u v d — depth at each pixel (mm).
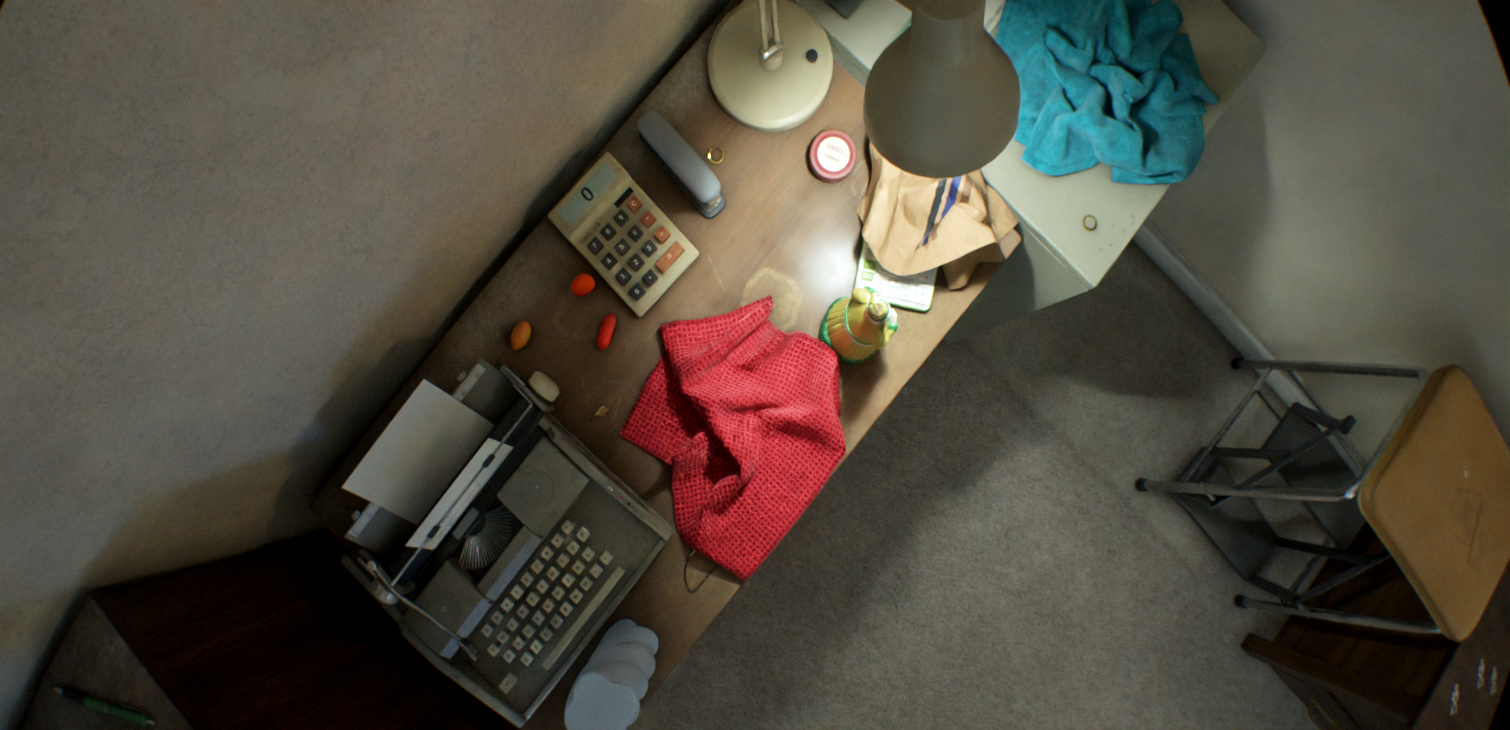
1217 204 1358
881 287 906
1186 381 1644
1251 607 1559
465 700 991
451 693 978
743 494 904
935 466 1634
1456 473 982
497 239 904
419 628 820
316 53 466
